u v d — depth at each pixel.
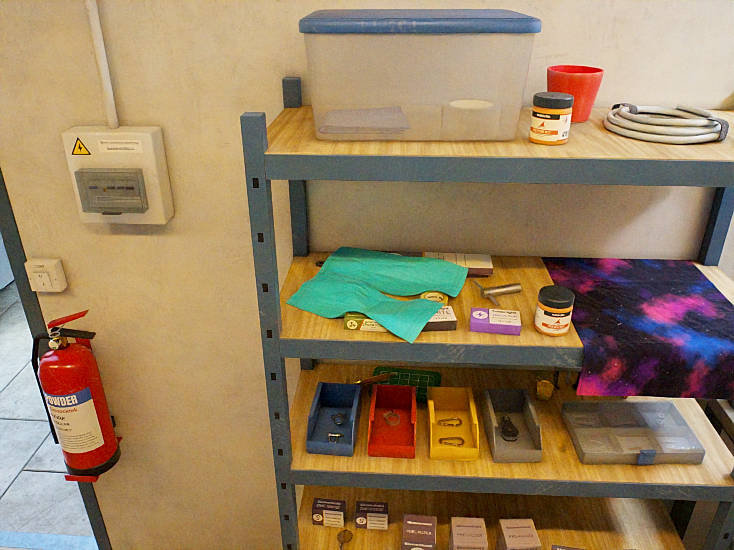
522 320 1.188
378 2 1.225
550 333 1.132
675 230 1.407
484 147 0.998
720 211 1.341
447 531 1.569
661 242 1.423
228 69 1.304
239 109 1.343
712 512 1.810
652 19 1.205
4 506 2.263
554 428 1.400
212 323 1.609
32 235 1.522
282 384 1.185
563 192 1.383
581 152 0.970
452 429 1.394
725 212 1.341
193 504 1.934
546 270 1.385
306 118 1.201
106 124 1.377
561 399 1.494
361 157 0.966
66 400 1.544
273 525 1.955
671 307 1.228
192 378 1.699
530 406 1.357
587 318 1.191
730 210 1.338
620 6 1.199
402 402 1.450
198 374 1.691
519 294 1.283
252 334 1.617
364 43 1.263
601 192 1.377
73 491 2.332
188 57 1.298
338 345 1.134
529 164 0.954
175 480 1.890
